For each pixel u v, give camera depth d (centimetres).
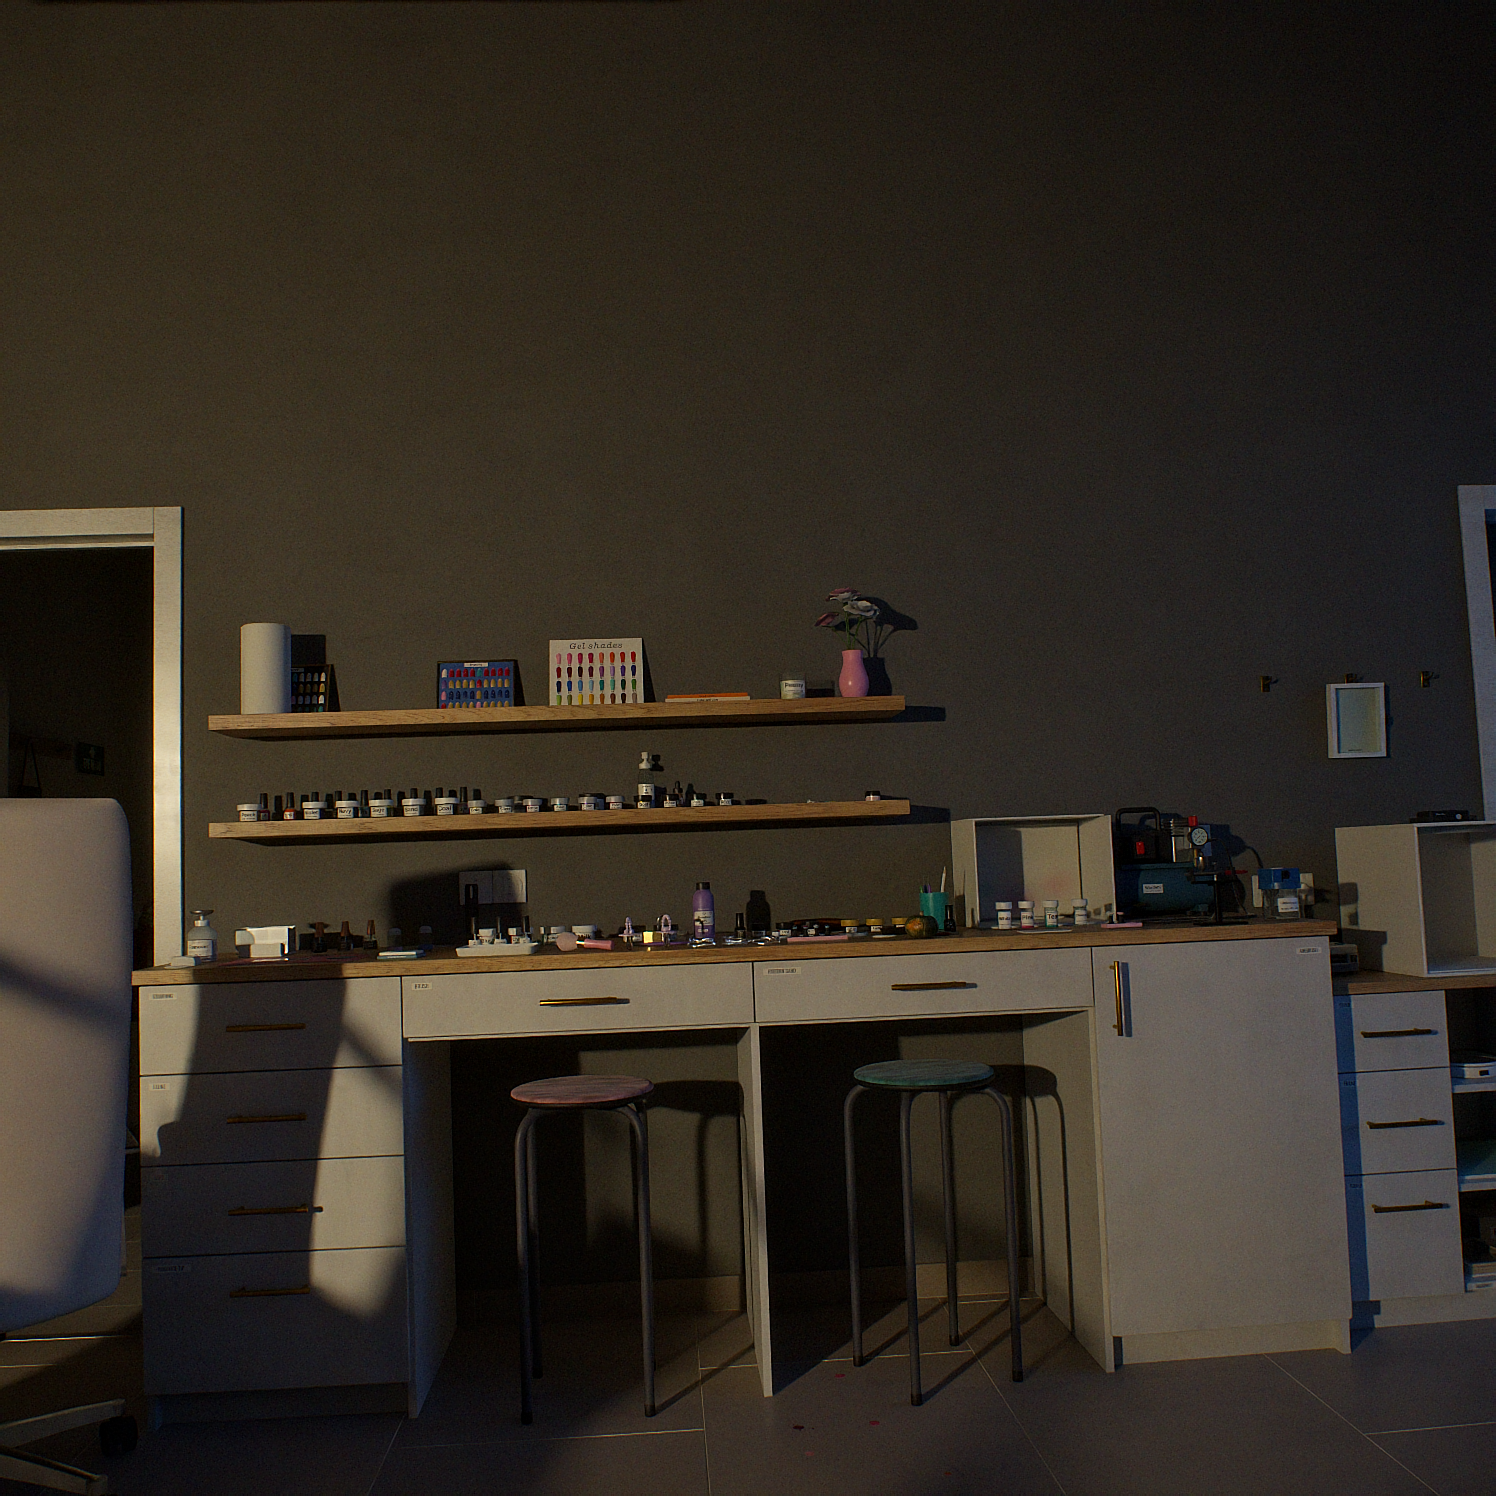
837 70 370.9
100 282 351.5
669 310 361.6
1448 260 379.1
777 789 352.7
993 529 362.8
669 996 287.0
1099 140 374.6
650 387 359.5
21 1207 219.8
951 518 362.2
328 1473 252.7
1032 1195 344.5
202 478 349.0
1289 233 376.3
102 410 348.7
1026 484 364.5
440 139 361.3
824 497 360.2
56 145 353.8
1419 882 314.0
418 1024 282.8
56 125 354.2
